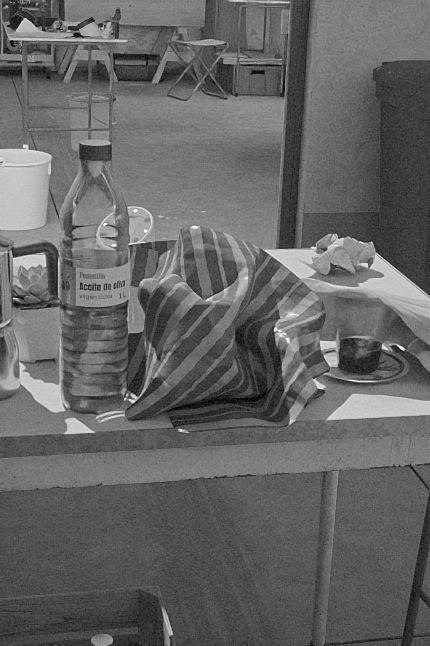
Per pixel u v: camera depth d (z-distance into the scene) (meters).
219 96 8.525
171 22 9.030
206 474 1.287
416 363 1.407
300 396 1.209
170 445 1.205
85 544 2.413
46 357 1.359
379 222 3.544
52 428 1.187
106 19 5.750
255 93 8.703
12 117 7.353
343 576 2.336
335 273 1.756
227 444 1.218
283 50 8.578
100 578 2.292
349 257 1.713
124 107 7.919
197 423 1.198
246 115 7.807
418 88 2.930
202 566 2.350
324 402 1.281
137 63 9.330
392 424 1.253
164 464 1.271
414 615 1.945
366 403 1.283
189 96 8.283
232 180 5.842
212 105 8.165
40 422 1.200
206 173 5.977
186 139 6.871
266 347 1.261
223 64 8.928
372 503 2.636
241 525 2.516
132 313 1.399
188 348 1.196
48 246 1.265
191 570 2.334
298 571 2.347
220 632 2.135
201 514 2.555
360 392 1.313
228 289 1.255
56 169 5.920
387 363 1.387
